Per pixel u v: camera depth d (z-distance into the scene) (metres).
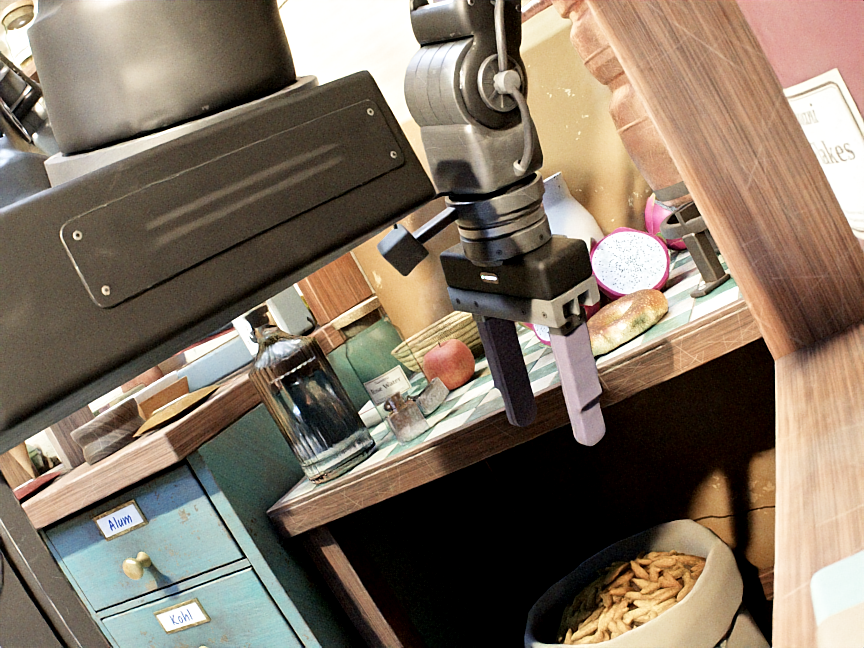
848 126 0.291
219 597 1.037
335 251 0.448
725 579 1.123
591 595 1.209
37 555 0.412
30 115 1.096
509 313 0.663
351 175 0.458
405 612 1.092
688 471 1.432
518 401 0.733
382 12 1.393
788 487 0.297
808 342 0.422
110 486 1.001
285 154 0.436
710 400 1.394
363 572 1.059
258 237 0.415
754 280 0.423
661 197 0.976
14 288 0.334
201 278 0.390
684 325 0.853
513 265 0.637
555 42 1.331
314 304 1.351
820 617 0.176
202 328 0.463
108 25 0.412
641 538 1.328
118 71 0.420
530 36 1.339
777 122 0.403
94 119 0.430
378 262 1.495
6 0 1.579
